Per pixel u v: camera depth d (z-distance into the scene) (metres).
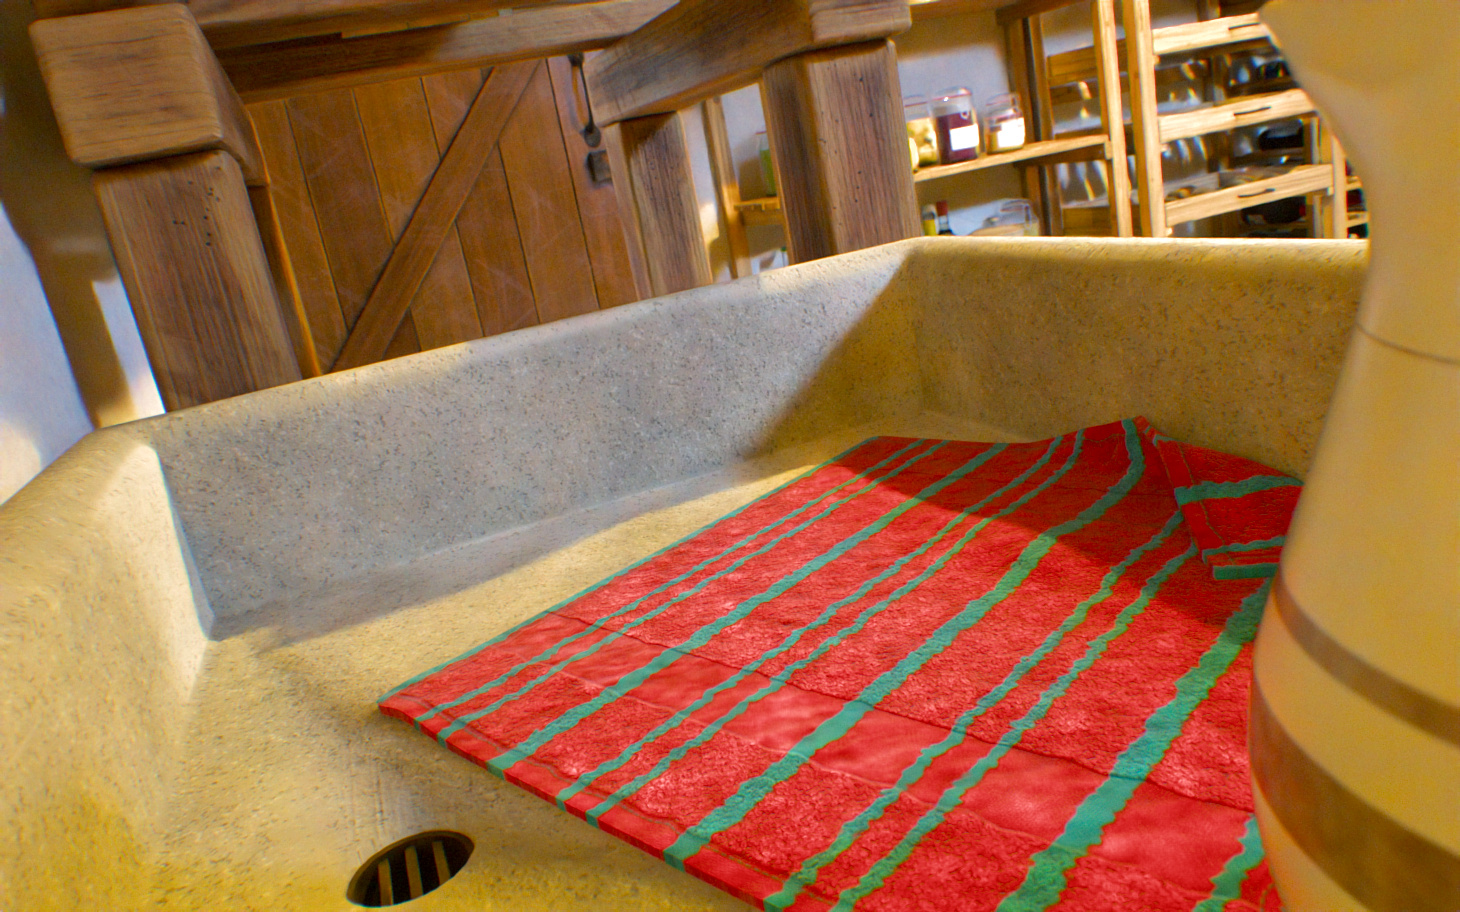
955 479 0.488
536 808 0.297
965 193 3.013
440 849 0.296
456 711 0.354
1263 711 0.151
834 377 0.602
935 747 0.283
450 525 0.538
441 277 2.431
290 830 0.308
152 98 0.506
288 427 0.501
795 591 0.400
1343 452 0.136
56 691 0.274
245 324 0.558
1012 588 0.367
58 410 0.527
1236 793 0.241
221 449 0.491
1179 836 0.231
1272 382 0.381
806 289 0.588
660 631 0.388
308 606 0.495
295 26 0.623
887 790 0.268
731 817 0.270
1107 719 0.280
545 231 2.489
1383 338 0.130
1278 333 0.373
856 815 0.261
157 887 0.291
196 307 0.548
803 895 0.236
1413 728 0.120
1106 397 0.471
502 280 2.478
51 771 0.255
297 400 0.507
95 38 0.493
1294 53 0.141
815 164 0.666
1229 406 0.404
